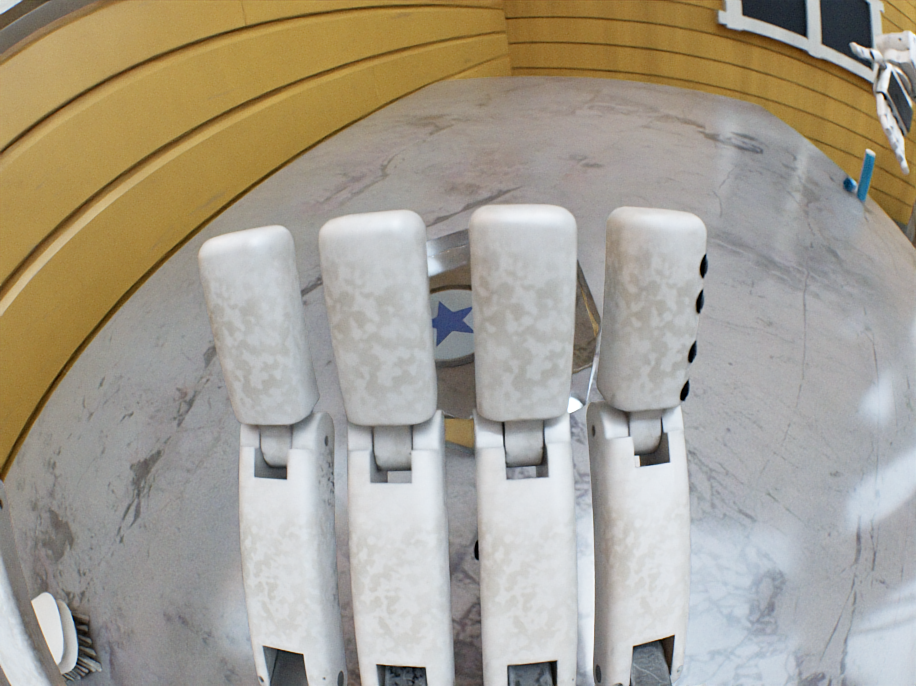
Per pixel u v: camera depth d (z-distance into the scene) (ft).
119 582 0.365
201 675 0.287
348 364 0.175
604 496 0.190
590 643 0.311
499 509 0.181
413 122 1.755
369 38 2.277
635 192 0.948
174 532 0.436
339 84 2.155
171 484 0.496
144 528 0.437
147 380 0.680
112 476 0.508
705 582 0.326
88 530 0.424
